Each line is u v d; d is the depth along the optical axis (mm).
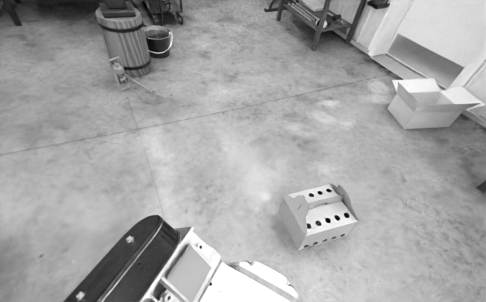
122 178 2042
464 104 2401
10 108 2467
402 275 1711
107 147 2239
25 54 3031
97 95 2677
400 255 1792
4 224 1776
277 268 1670
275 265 1681
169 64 3156
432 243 1867
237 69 3194
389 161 2338
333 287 1627
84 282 569
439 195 2134
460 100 2628
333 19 3692
